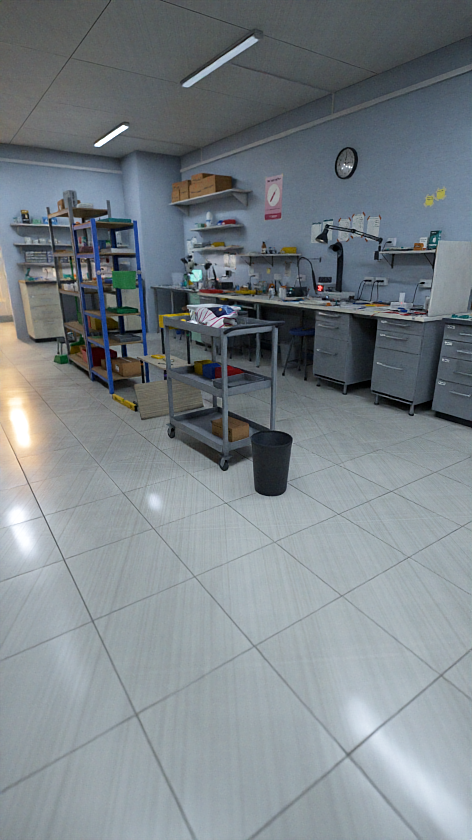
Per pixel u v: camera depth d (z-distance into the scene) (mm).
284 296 4624
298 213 5096
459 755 1097
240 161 5777
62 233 6946
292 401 3866
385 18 3031
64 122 5281
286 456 2238
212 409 3177
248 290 5694
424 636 1445
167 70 3849
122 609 1560
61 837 943
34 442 3003
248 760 1087
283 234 5377
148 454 2812
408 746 1118
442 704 1223
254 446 2238
